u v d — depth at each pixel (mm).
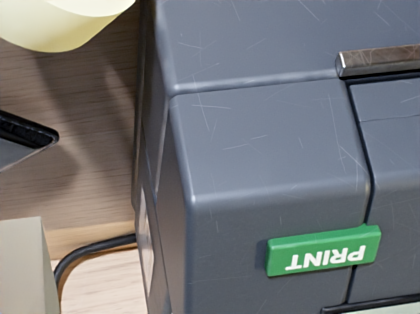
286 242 253
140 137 354
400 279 281
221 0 267
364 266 272
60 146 408
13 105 364
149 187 340
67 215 490
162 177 288
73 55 337
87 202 478
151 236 357
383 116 255
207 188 240
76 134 399
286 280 270
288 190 243
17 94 357
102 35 327
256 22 265
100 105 378
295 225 251
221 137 247
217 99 252
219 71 256
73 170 435
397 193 250
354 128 253
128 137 412
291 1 269
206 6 265
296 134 250
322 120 253
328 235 255
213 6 265
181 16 263
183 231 249
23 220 117
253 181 243
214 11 265
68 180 446
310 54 262
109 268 554
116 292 548
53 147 408
